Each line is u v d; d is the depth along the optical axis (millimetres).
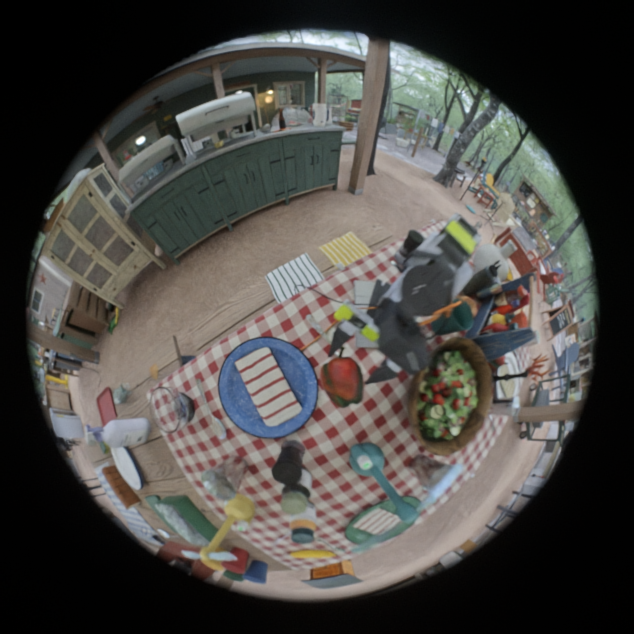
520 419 658
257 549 157
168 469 267
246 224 1617
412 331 169
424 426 280
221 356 413
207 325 752
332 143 1178
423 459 274
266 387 380
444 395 282
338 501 272
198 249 1518
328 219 1623
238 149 859
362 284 475
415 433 255
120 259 911
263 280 835
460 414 259
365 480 296
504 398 272
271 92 1693
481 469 644
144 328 1204
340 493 283
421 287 154
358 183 1645
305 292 476
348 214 1663
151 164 528
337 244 917
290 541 194
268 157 1071
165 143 459
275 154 1073
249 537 187
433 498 96
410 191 1989
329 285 480
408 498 241
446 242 182
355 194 1801
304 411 355
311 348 426
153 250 1255
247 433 347
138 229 987
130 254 979
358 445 327
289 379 395
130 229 829
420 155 3241
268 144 946
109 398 536
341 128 1003
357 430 352
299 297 471
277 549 167
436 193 2093
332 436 349
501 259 353
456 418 261
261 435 330
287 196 1601
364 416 365
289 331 441
